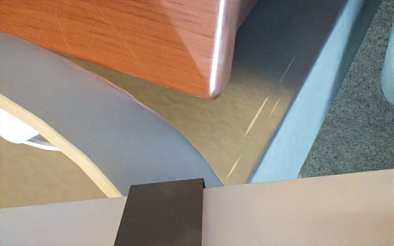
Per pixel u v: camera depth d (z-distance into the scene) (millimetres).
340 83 785
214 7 479
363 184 90
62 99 125
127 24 507
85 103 130
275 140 555
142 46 511
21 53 134
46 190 499
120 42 516
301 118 629
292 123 598
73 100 128
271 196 89
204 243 80
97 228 86
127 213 86
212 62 500
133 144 133
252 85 587
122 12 503
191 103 568
